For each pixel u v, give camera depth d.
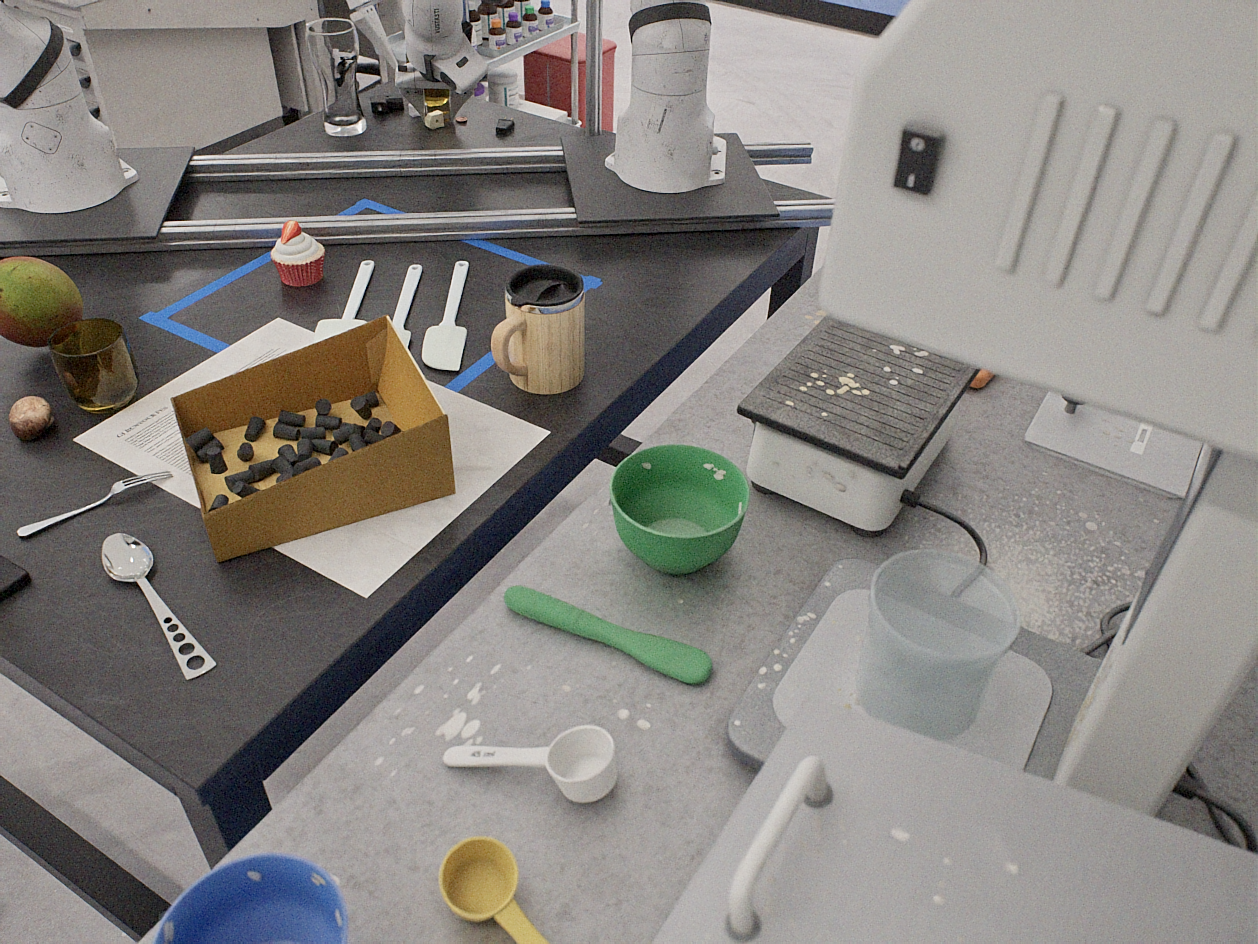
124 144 2.669
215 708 0.866
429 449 1.027
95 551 0.999
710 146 1.540
